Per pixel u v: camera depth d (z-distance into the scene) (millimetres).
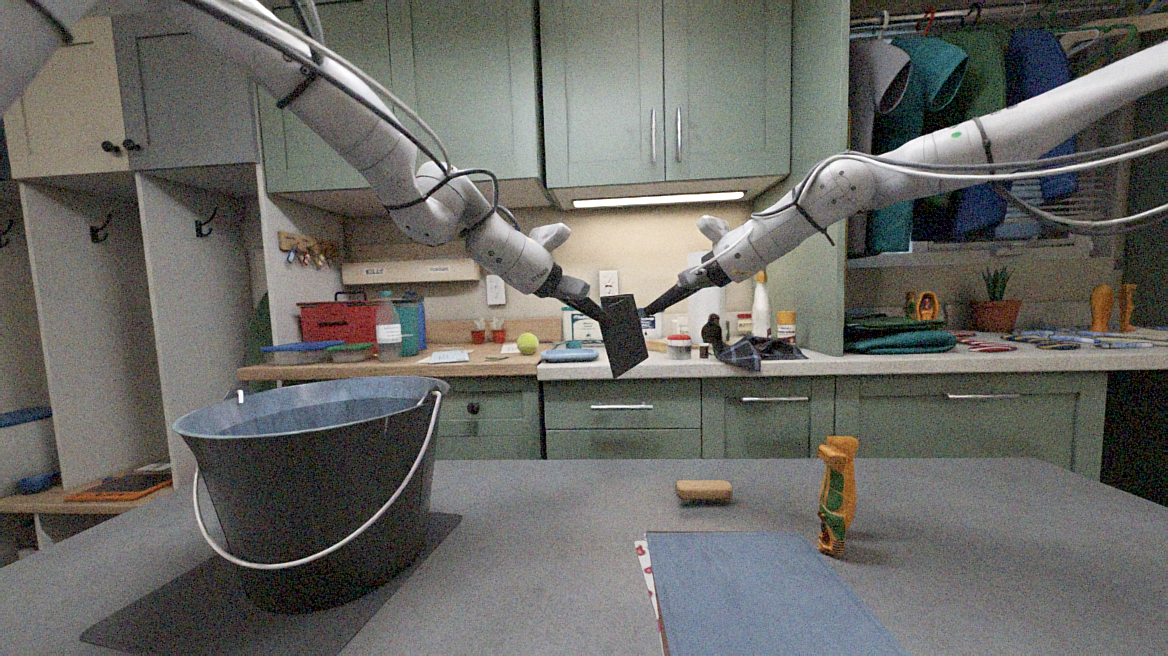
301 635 455
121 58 1258
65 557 620
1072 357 911
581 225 1584
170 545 642
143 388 1672
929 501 693
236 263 1638
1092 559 536
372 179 438
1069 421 954
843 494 541
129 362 1626
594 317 691
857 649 410
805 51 1095
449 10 1193
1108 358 905
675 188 1313
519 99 1191
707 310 1197
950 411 974
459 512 711
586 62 1224
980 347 1008
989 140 416
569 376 1008
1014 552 555
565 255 1599
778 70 1175
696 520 660
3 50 212
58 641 461
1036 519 630
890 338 1002
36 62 228
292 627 467
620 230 1573
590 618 467
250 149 1250
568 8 1215
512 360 1122
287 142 1267
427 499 596
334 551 480
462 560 579
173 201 1406
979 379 955
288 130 1264
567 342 1194
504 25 1184
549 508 714
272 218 1311
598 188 1280
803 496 725
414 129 1224
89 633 468
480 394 1136
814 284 1082
